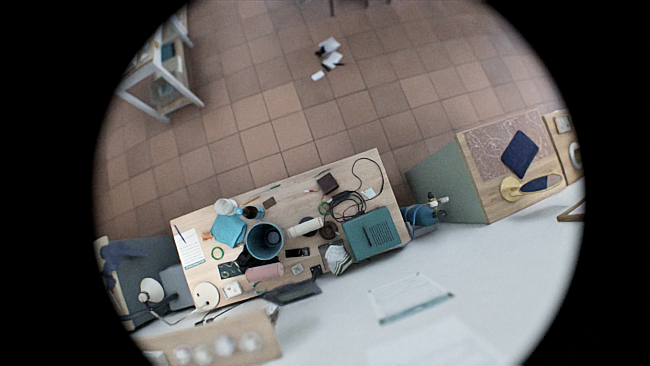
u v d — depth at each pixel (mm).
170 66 1898
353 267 1205
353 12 2141
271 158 2003
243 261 1153
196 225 1196
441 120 2035
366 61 2087
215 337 516
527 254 576
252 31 2122
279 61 2088
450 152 1187
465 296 511
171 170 1995
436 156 1349
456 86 2067
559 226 642
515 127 1079
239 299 1162
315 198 1209
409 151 2009
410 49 2101
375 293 736
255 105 2048
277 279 1172
